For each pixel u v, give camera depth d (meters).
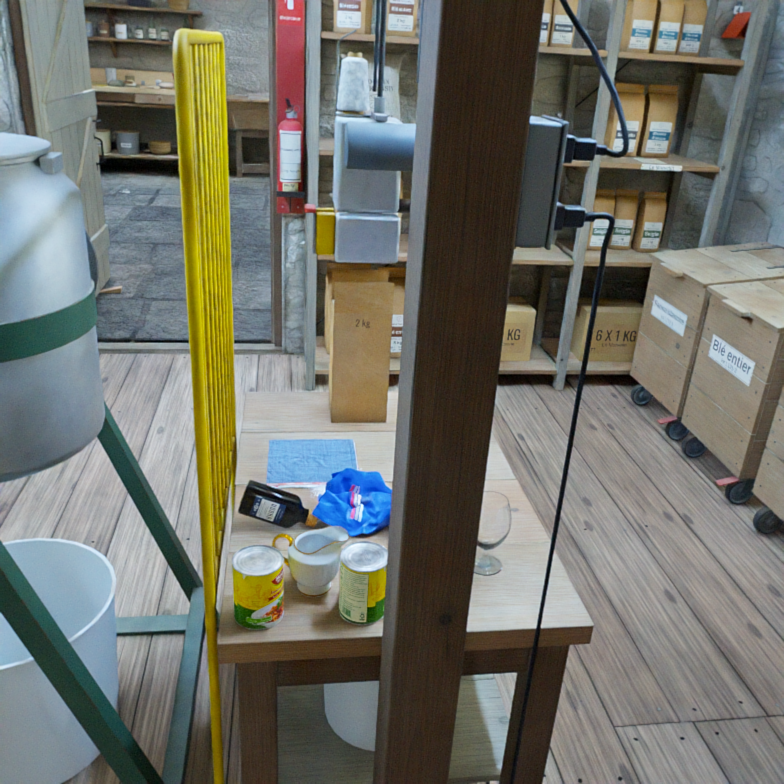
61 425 1.281
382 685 1.126
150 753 1.654
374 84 1.517
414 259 0.842
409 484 0.912
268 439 1.683
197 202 1.045
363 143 1.482
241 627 1.142
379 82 1.519
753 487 2.564
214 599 1.234
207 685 1.837
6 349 1.161
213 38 1.233
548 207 0.805
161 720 1.736
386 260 1.625
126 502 2.527
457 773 1.433
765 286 2.774
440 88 0.729
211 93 1.274
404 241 3.476
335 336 1.685
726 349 2.722
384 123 1.508
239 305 4.447
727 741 1.778
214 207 1.352
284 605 1.192
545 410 3.378
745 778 1.688
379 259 1.622
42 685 1.440
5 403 1.193
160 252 5.411
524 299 3.866
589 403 3.477
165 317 4.186
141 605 2.077
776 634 2.125
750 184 3.625
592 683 1.923
